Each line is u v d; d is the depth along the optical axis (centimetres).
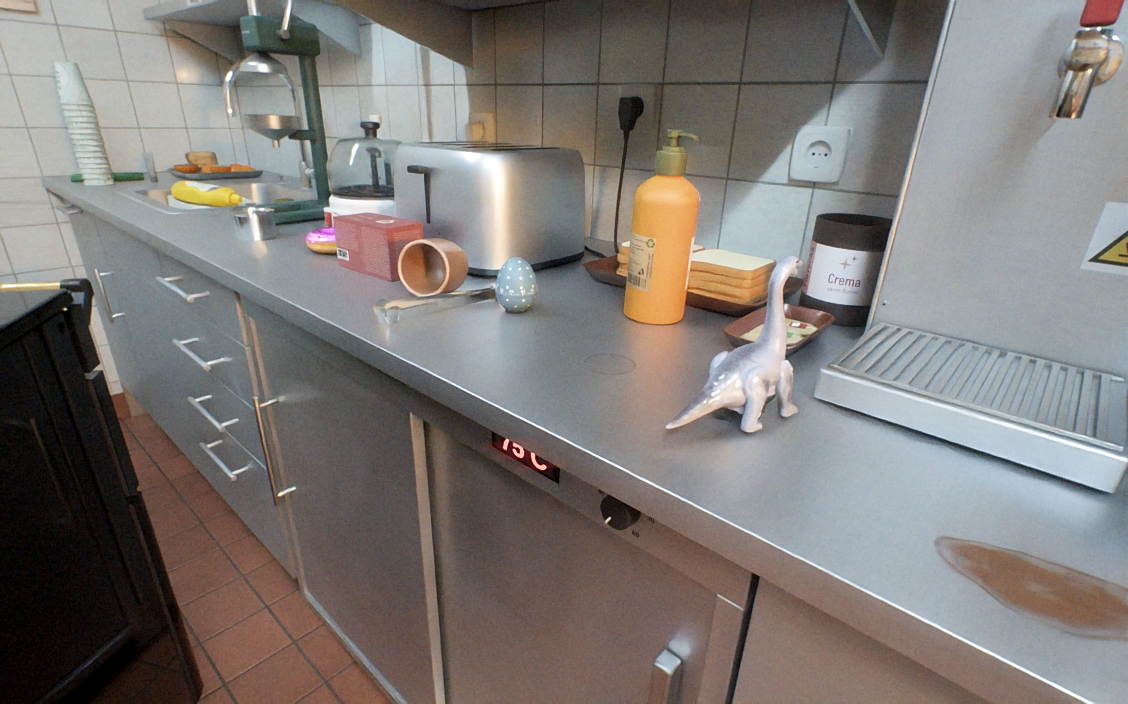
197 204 160.3
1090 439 42.1
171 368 154.3
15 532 63.8
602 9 106.7
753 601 46.7
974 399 47.5
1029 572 34.6
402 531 86.5
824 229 73.8
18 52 175.7
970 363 54.5
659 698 57.2
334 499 102.2
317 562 119.4
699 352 65.6
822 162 88.6
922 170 58.9
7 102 177.0
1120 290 51.4
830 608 34.8
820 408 53.7
